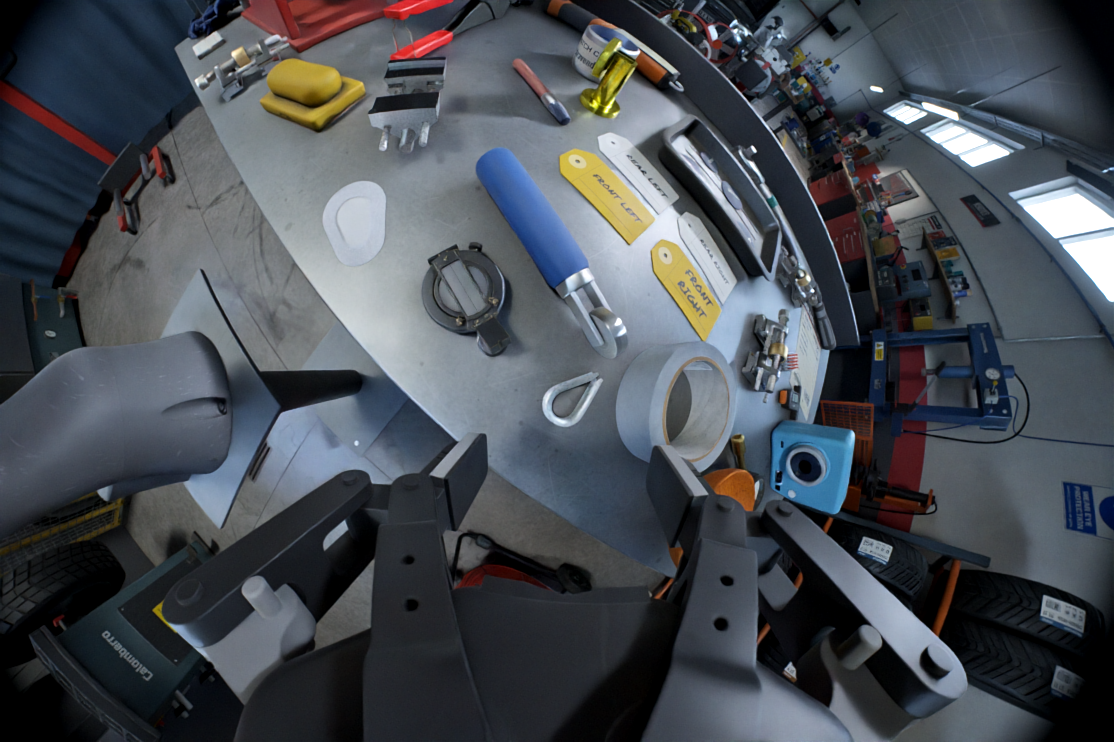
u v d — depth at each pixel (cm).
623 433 19.8
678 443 21.4
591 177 20.5
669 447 9.1
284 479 72.9
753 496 19.7
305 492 76.1
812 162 343.9
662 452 8.7
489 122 17.8
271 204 12.0
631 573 123.7
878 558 34.6
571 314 19.6
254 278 69.6
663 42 21.1
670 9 83.7
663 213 23.0
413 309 16.2
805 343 33.8
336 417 82.7
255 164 10.7
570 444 19.3
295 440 76.6
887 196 138.3
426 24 14.9
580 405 18.7
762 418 27.9
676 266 23.0
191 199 46.3
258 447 21.9
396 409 90.8
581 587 93.2
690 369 21.7
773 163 27.0
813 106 356.7
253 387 22.0
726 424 18.9
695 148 25.9
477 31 17.1
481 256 16.2
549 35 20.2
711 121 29.2
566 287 16.7
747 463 26.8
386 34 13.4
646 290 21.8
